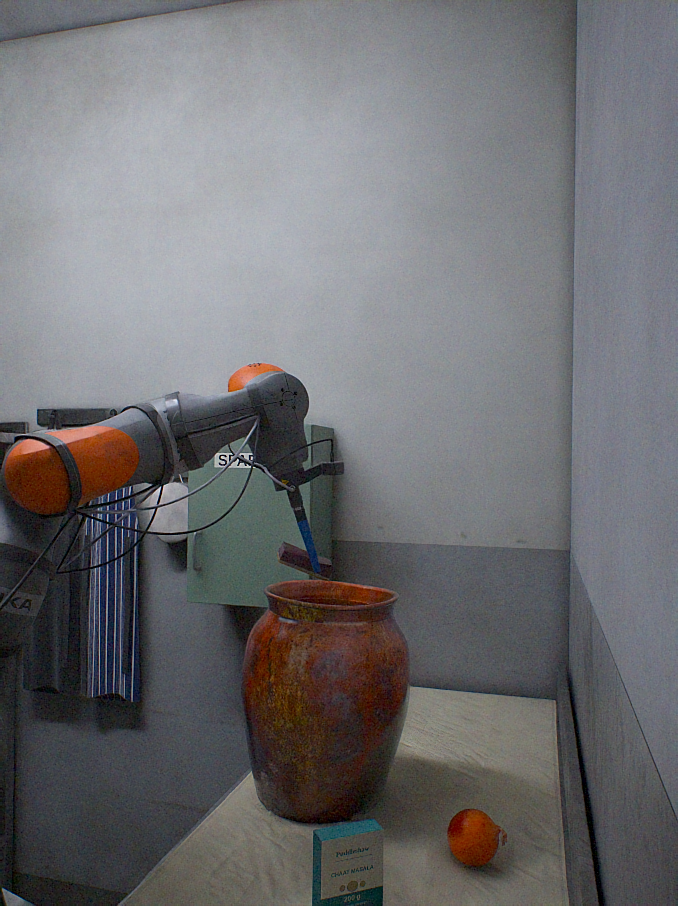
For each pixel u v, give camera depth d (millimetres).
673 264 491
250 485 1971
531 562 1979
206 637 2234
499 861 1137
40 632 2308
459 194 2044
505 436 2003
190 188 2268
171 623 2267
